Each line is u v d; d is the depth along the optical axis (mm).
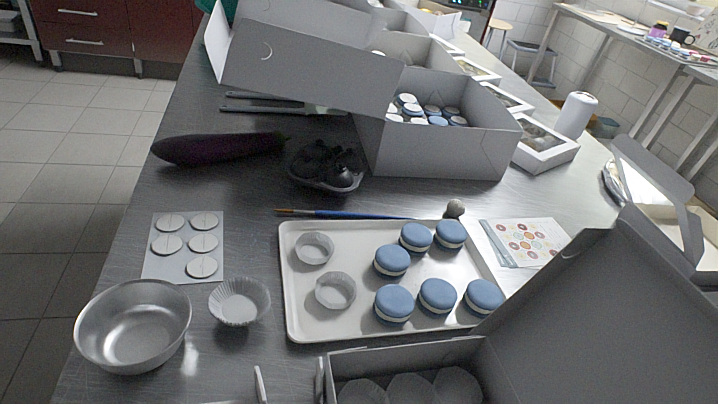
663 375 283
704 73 1922
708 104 2457
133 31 2555
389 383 412
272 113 823
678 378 275
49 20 2429
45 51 2859
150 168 615
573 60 3528
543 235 658
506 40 3793
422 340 460
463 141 696
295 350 423
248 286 448
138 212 538
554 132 917
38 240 1571
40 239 1577
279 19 752
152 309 417
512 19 3676
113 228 1688
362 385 399
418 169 718
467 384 422
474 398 412
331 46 558
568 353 341
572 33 3544
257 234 546
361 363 388
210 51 553
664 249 653
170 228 521
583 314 340
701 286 630
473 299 487
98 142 2134
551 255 621
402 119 768
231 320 418
